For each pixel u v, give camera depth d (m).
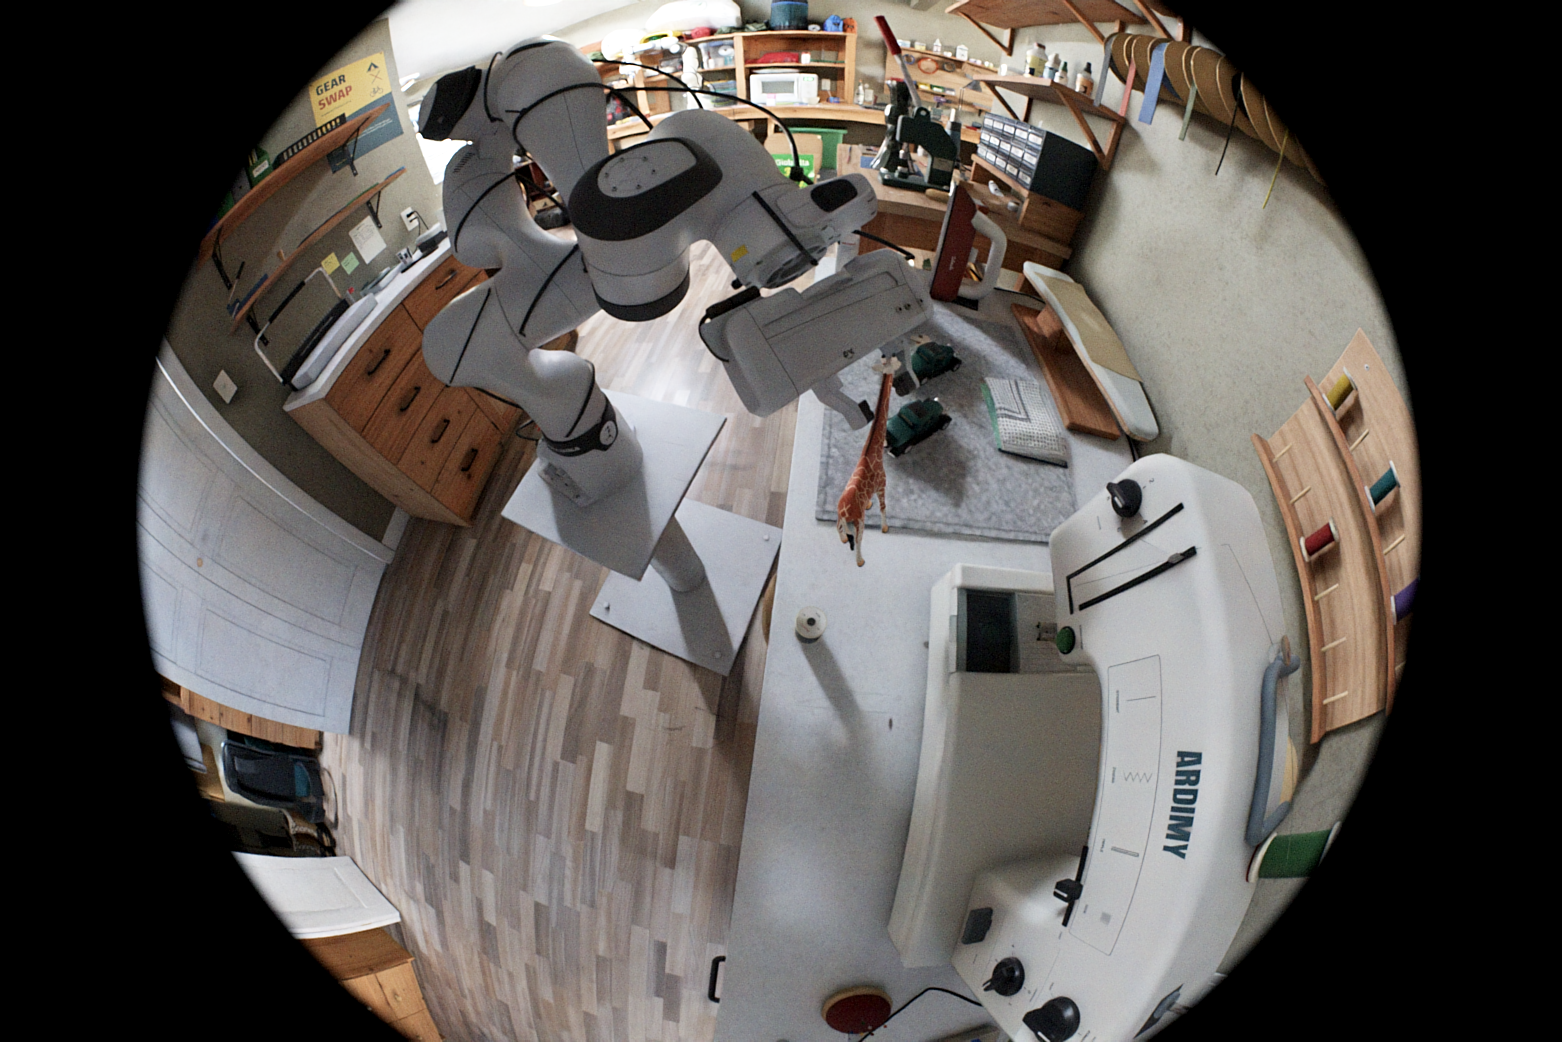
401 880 0.520
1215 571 0.095
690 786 0.898
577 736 0.952
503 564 1.217
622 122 1.936
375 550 1.115
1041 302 0.707
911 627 0.384
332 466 0.847
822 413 0.522
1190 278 0.295
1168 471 0.127
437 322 0.278
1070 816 0.208
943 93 1.737
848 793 0.307
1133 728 0.117
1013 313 0.664
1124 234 0.423
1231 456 0.283
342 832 0.518
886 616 0.391
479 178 0.237
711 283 2.030
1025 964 0.085
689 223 0.223
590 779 0.891
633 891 0.721
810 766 0.322
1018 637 0.294
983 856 0.204
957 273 0.608
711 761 0.935
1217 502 0.109
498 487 1.381
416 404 0.900
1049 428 0.485
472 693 0.986
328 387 0.524
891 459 0.479
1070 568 0.207
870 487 0.295
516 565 1.215
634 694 1.022
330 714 0.720
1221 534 0.101
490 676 1.021
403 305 0.726
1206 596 0.095
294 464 0.641
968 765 0.245
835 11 1.203
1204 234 0.224
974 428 0.504
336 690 0.794
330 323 0.584
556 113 0.175
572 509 0.600
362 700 0.897
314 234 0.334
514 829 0.776
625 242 0.202
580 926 0.626
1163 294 0.372
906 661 0.368
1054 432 0.482
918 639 0.378
